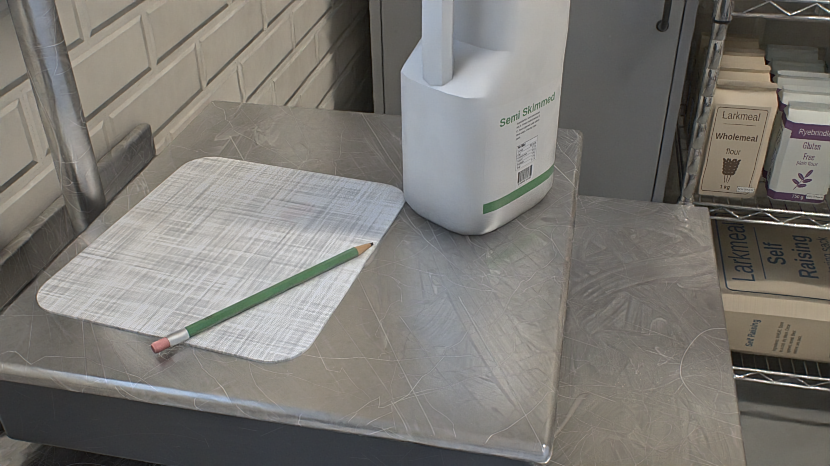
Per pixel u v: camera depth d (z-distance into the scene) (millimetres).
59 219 777
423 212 640
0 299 707
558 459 569
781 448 1732
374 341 530
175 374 507
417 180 630
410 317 549
